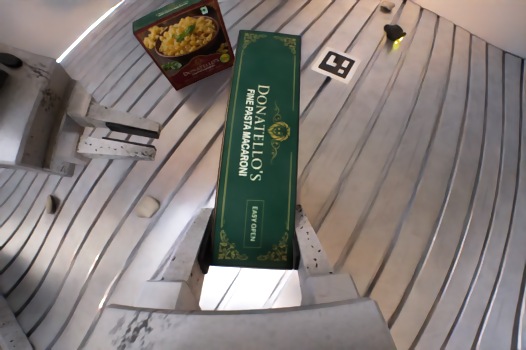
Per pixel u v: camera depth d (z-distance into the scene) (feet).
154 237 0.848
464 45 1.107
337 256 0.779
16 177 1.032
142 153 0.350
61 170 0.290
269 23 1.220
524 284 0.651
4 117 0.187
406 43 1.113
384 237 0.786
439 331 0.641
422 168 0.891
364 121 0.951
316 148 0.925
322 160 0.904
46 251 0.852
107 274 0.806
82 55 1.364
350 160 0.936
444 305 0.674
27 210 0.943
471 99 0.960
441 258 0.736
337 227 0.813
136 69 1.190
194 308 0.194
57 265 0.826
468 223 0.769
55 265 0.826
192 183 0.913
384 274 0.742
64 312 0.747
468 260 0.717
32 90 0.204
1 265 0.841
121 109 1.091
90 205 0.917
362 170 0.878
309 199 0.856
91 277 0.833
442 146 0.885
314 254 0.230
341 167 0.889
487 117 0.922
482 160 0.850
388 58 1.071
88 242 0.857
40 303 0.764
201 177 0.919
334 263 0.772
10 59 0.191
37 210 0.936
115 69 1.220
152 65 1.184
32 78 0.205
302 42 1.141
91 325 0.735
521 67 1.055
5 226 0.919
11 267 0.834
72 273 0.811
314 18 1.217
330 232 0.809
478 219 0.765
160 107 1.064
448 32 1.151
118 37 1.360
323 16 1.217
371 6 1.246
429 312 0.698
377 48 1.150
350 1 1.271
